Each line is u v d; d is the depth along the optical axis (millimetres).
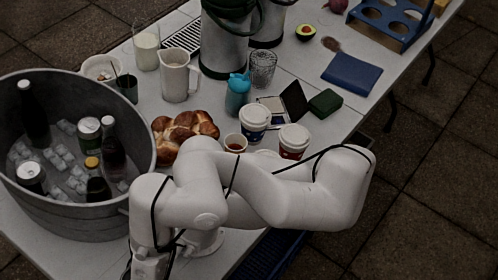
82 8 2939
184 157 850
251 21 1618
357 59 1688
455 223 2223
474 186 2361
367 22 1749
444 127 2594
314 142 1452
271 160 1040
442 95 2738
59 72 1258
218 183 828
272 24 1618
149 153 1181
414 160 2429
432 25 1865
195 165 834
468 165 2440
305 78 1617
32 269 1916
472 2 3352
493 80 2860
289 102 1504
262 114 1365
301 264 2033
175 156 1330
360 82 1619
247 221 974
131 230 835
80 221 1091
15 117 1298
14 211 1226
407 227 2186
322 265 2038
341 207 908
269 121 1359
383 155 2431
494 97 2771
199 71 1414
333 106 1504
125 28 2853
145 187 788
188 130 1344
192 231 1134
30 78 1261
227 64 1530
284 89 1577
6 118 1275
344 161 902
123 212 1059
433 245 2140
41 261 1152
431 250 2123
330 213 900
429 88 2764
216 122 1466
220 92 1544
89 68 1526
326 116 1509
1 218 1211
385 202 2259
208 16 1422
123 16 2920
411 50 1758
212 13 1385
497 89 2823
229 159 888
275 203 873
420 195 2300
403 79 2791
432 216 2233
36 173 1160
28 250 1166
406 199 2279
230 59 1518
